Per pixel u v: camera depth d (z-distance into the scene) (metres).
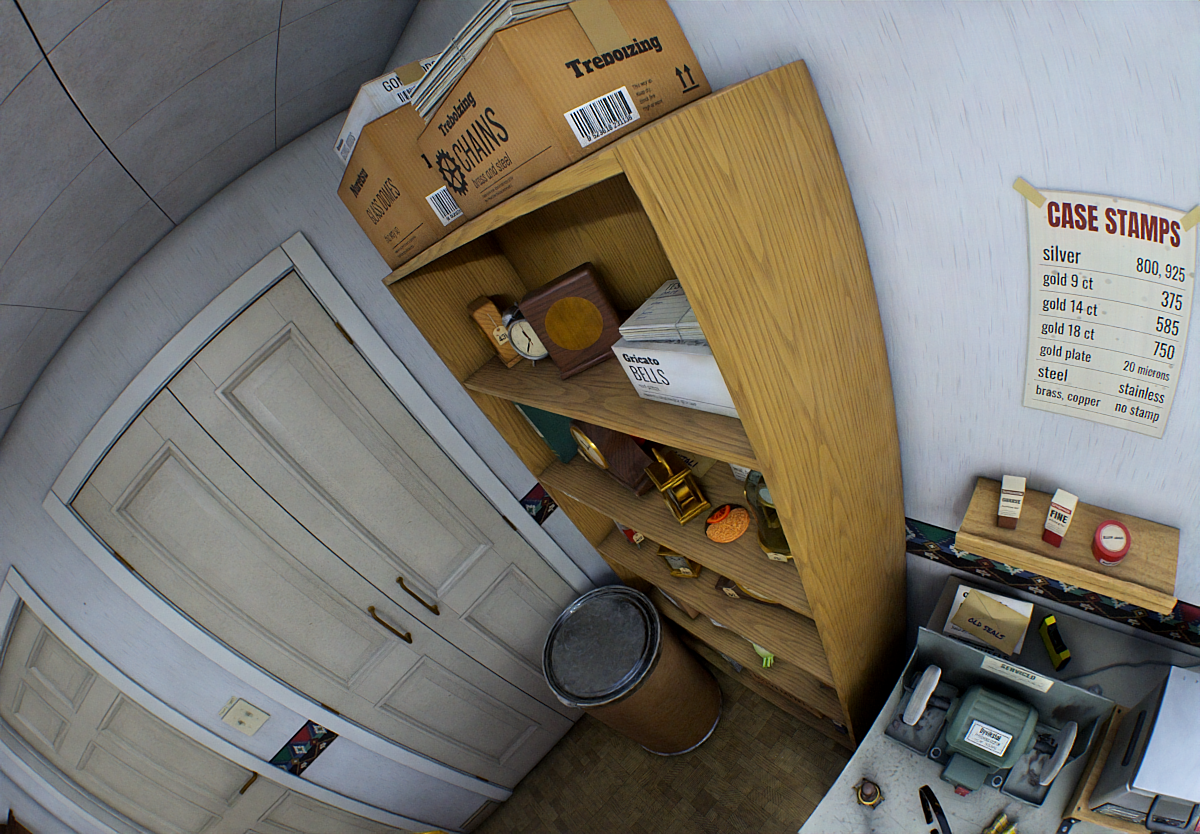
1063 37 0.164
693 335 0.512
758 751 1.427
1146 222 0.209
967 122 0.308
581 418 0.726
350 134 0.669
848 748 1.214
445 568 1.383
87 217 0.409
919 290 0.486
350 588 1.202
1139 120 0.151
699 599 1.164
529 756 1.739
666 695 1.325
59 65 0.119
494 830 1.593
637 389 0.647
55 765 0.574
